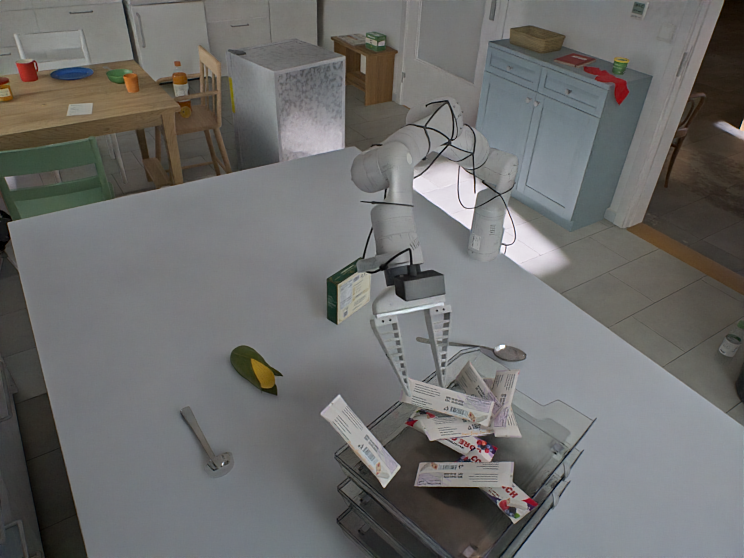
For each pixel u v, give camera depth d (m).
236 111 3.286
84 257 1.628
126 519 1.005
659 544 1.012
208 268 1.613
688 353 2.582
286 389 1.265
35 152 2.086
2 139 2.396
